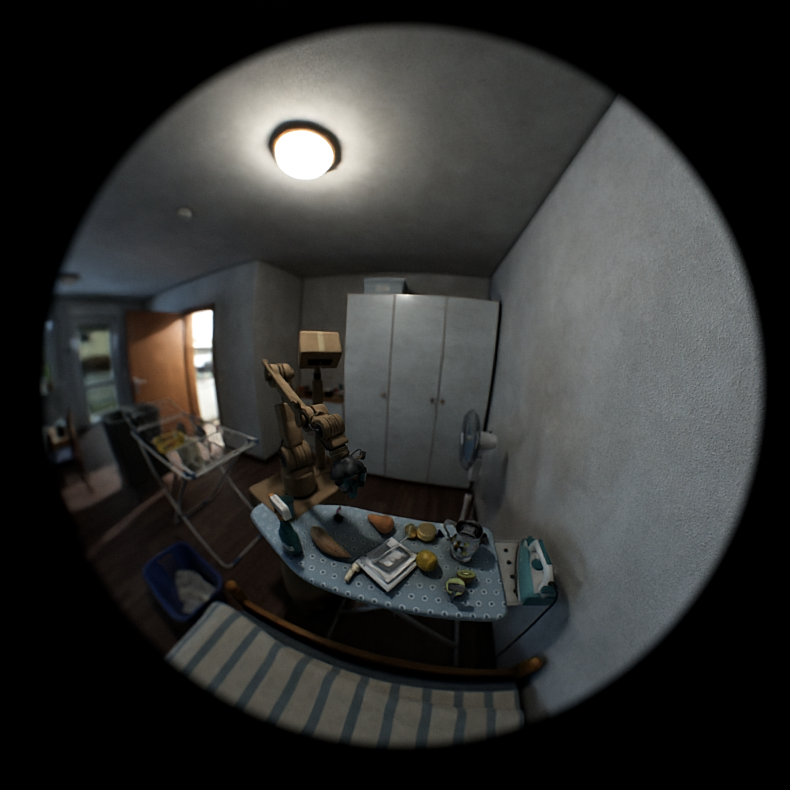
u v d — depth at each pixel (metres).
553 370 0.832
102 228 0.466
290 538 0.502
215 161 0.492
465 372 1.897
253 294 1.875
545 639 0.369
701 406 0.185
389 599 0.427
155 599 0.467
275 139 0.474
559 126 0.342
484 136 0.493
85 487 0.765
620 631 0.171
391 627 0.794
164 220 0.745
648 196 0.227
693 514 0.153
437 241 1.523
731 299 0.109
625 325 0.407
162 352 1.899
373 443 2.208
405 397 2.047
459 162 0.665
